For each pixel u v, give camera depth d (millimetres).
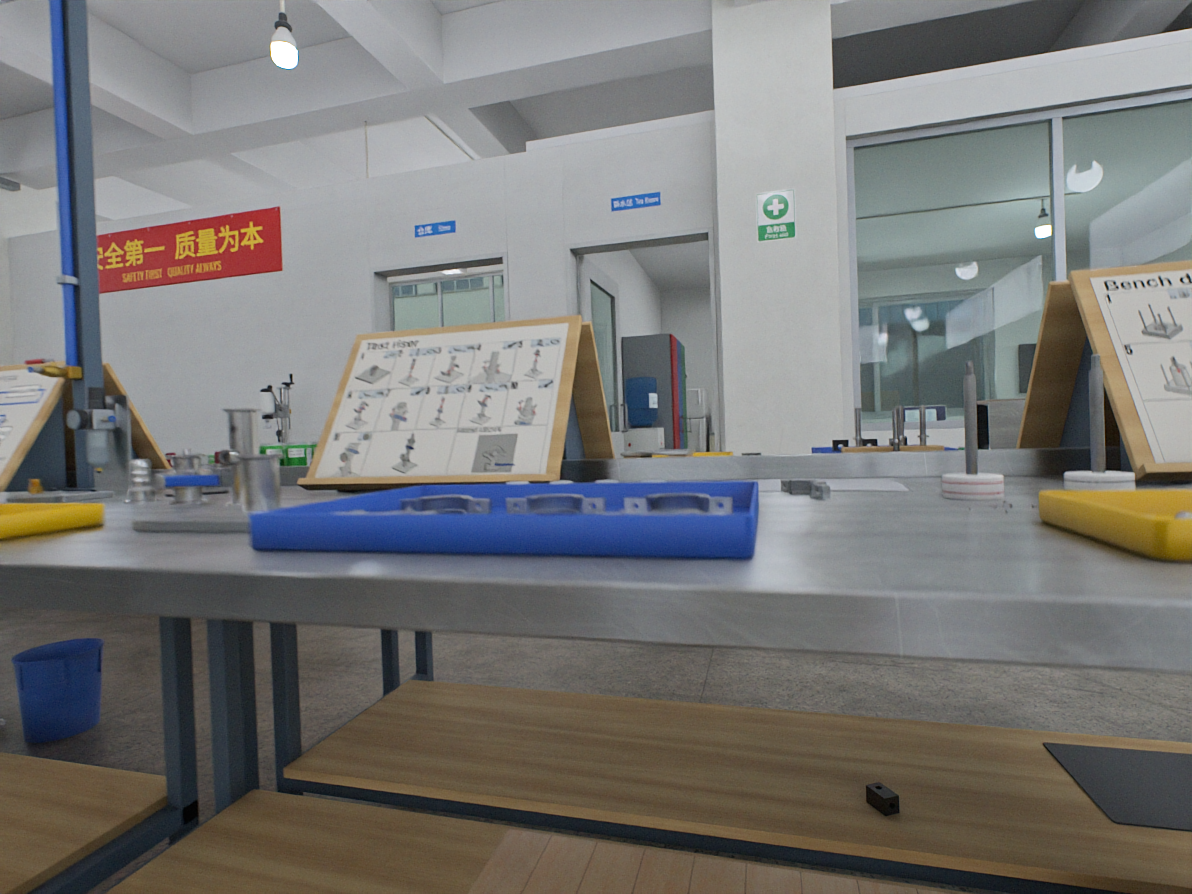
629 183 3713
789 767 1317
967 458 697
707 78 4750
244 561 463
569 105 5069
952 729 1455
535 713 1615
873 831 1100
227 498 1038
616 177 3733
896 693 2177
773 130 3289
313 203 4306
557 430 993
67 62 1366
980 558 387
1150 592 300
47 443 1411
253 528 504
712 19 3361
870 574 355
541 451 981
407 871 1039
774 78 3282
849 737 1435
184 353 4633
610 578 367
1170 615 287
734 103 3339
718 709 1602
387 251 4159
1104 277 884
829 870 1321
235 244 4484
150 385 4726
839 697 2161
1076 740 1386
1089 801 1164
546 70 3832
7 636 3232
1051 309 981
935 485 846
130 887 1024
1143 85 3028
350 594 405
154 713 2225
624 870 1022
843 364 3417
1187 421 764
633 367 5591
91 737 2055
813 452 1618
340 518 482
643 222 3695
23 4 3456
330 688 2397
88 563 477
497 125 4724
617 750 1412
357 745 1478
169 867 1070
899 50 4478
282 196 4373
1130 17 3536
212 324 4559
